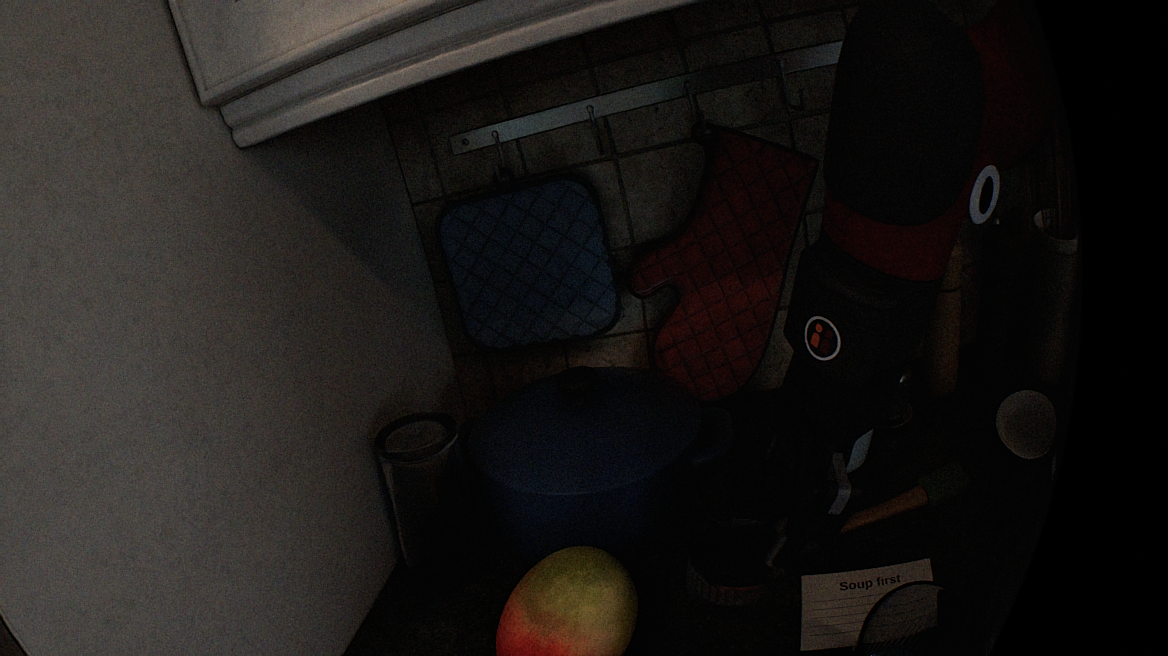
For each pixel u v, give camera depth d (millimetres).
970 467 202
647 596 341
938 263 137
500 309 617
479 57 302
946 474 219
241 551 343
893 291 152
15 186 261
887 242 155
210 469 335
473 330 643
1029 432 138
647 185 521
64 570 243
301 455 412
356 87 347
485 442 477
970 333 304
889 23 125
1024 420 155
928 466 250
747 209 432
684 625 297
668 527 368
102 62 318
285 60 338
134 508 285
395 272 603
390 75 333
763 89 420
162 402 315
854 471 317
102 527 266
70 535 250
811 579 257
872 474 298
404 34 315
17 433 240
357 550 454
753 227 432
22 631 216
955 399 276
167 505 303
